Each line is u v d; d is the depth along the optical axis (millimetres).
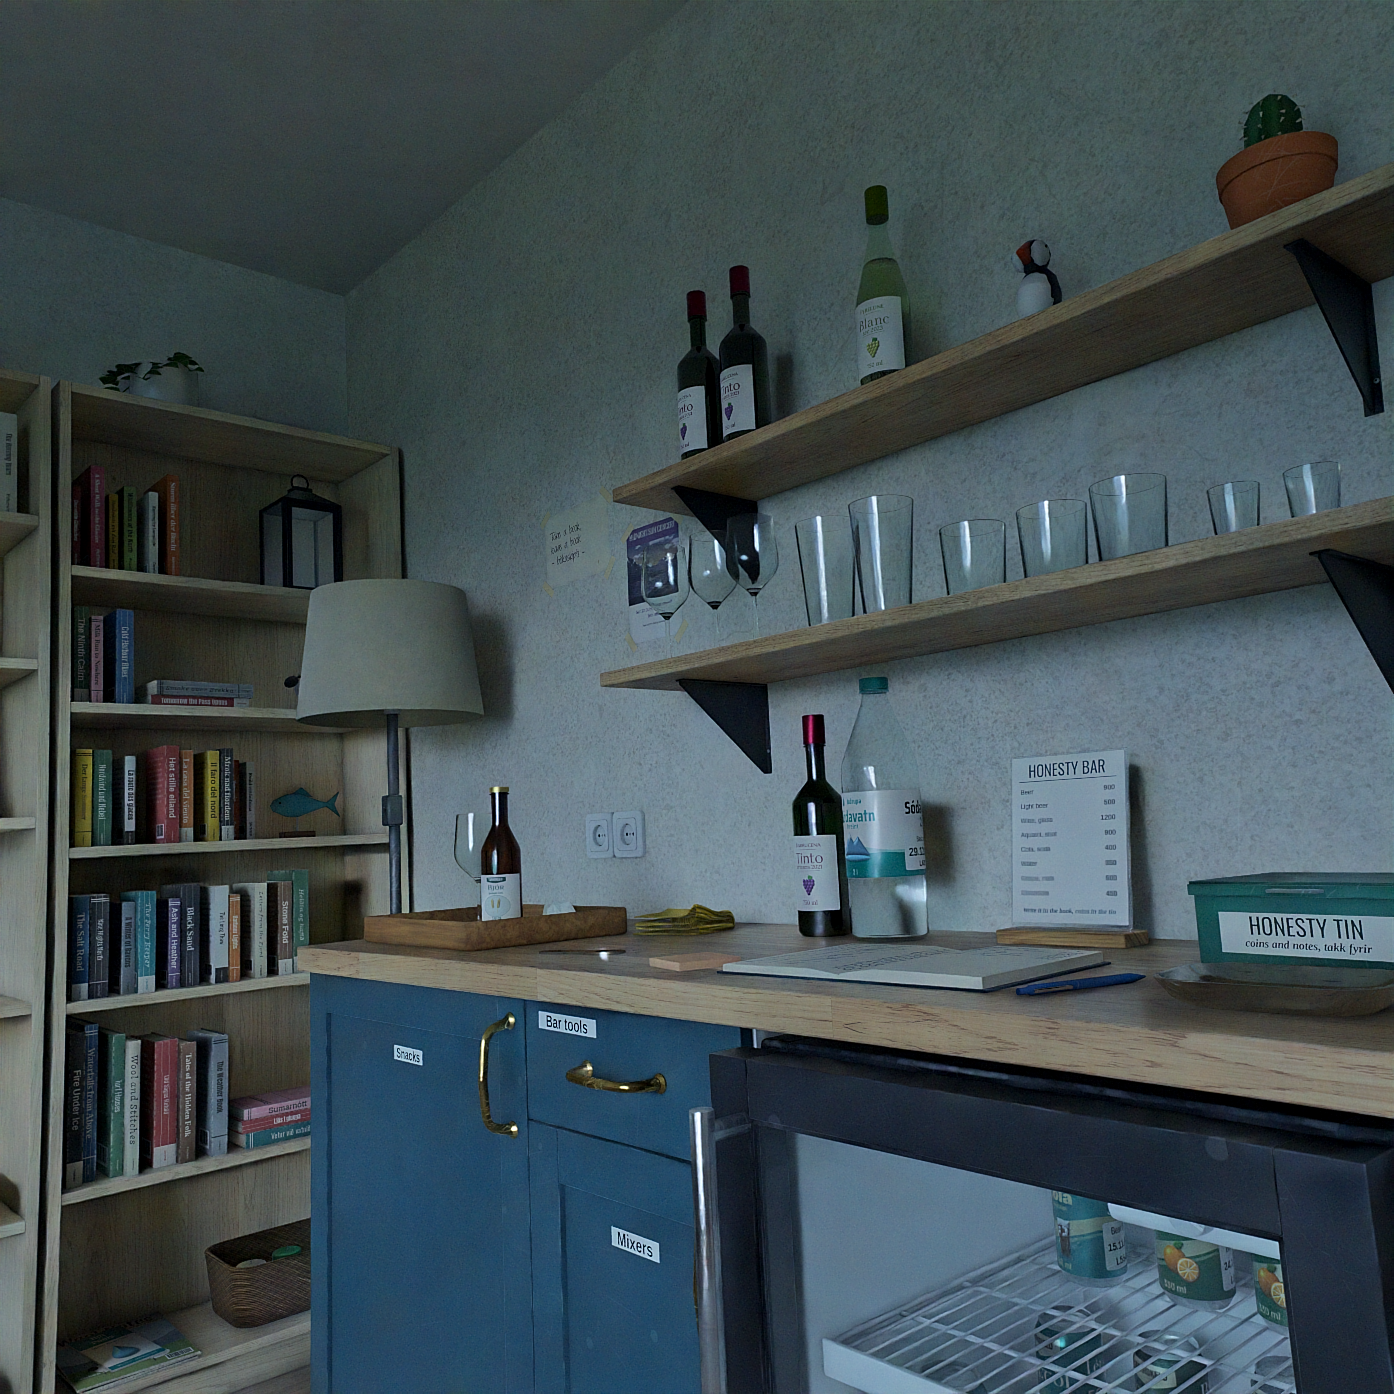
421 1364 1584
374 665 2173
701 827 1991
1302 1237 691
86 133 2400
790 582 1854
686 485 1808
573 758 2278
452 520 2662
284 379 2989
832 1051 1049
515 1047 1431
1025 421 1543
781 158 1904
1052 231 1525
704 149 2048
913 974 1056
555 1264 1352
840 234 1801
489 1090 1486
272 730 2814
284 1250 2612
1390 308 1226
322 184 2605
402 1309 1628
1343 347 1188
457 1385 1514
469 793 2565
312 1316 1819
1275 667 1295
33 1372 2194
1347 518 1022
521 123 2417
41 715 2258
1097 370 1429
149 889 2622
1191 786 1360
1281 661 1291
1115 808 1339
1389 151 1234
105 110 2330
